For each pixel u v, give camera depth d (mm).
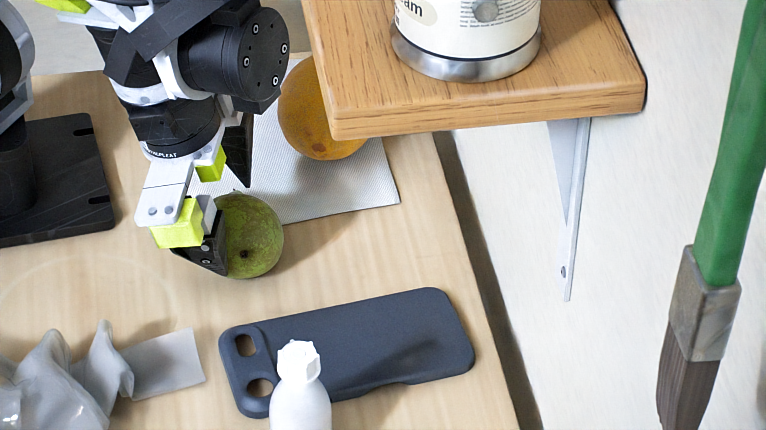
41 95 1341
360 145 1264
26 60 1163
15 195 1211
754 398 702
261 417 1092
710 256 578
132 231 1224
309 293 1179
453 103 790
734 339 720
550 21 835
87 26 1041
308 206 1244
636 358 875
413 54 801
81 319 1157
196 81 1030
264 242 1155
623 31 839
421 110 790
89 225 1215
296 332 1138
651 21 791
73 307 1166
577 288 985
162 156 1106
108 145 1296
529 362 1138
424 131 799
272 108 1329
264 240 1155
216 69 1015
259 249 1154
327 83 797
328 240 1219
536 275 1090
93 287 1180
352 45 818
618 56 814
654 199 815
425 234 1225
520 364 1168
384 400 1106
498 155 1171
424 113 791
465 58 789
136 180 1266
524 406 1169
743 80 539
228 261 1155
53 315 1160
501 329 1222
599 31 829
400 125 794
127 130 1309
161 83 1064
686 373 609
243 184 1211
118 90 1074
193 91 1046
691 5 732
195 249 1118
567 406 1040
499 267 1207
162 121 1071
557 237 1022
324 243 1217
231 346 1124
